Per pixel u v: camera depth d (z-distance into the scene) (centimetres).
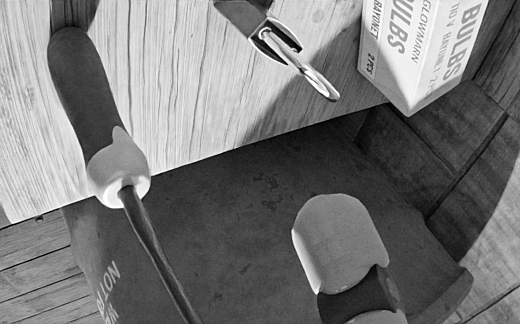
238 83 26.1
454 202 66.8
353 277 8.8
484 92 54.9
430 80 26.6
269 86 28.2
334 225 9.3
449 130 63.5
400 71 26.8
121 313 47.0
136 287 45.1
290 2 22.8
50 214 149.1
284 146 50.2
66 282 194.7
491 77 47.9
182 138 27.2
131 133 24.0
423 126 68.3
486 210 60.9
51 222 153.1
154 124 24.6
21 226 143.0
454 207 67.1
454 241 69.1
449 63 26.3
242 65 25.0
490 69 47.6
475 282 66.5
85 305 227.1
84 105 12.9
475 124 58.4
